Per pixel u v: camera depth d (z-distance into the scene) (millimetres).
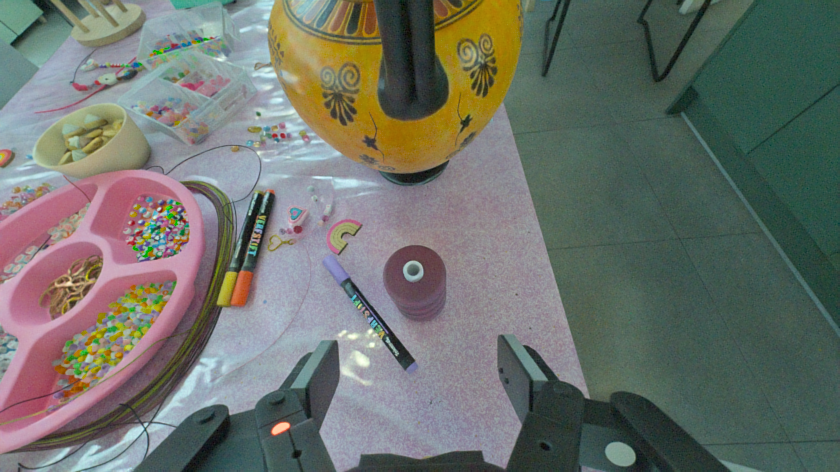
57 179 410
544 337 253
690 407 820
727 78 1053
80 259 324
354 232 316
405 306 217
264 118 429
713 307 935
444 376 247
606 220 1113
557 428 71
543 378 100
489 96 200
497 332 259
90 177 361
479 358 251
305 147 393
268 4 599
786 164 903
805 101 846
